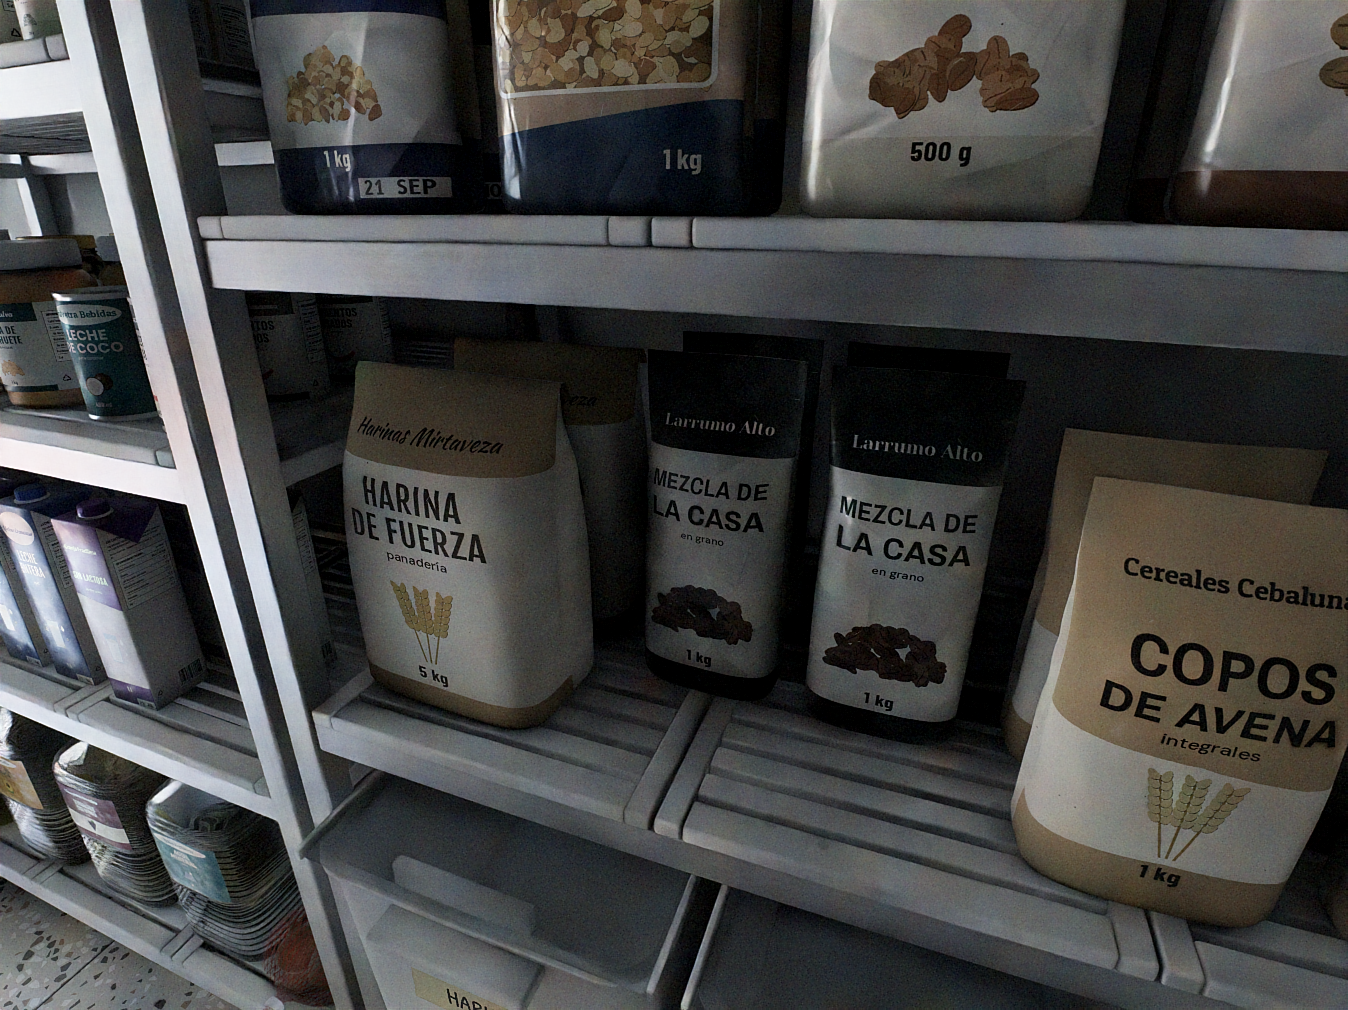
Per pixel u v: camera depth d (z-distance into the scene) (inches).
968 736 21.87
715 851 18.44
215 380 18.60
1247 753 14.03
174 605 29.56
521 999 18.64
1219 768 14.32
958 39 11.57
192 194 16.89
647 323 34.72
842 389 19.65
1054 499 18.71
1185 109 12.16
